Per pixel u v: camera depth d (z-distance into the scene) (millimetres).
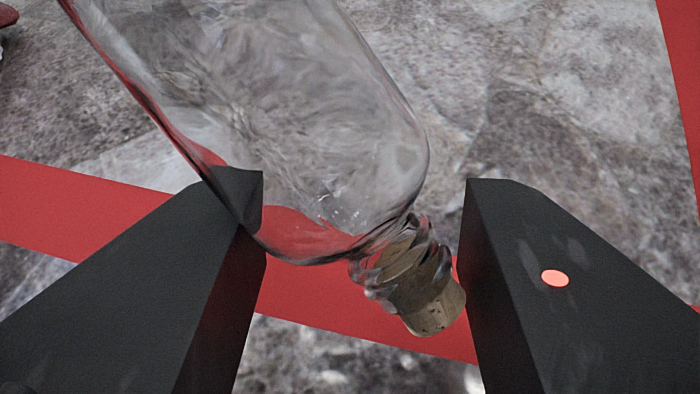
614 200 177
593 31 224
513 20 228
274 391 145
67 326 73
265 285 163
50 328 73
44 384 63
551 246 91
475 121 197
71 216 177
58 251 170
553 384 63
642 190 179
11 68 219
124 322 74
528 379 68
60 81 214
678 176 182
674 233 169
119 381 64
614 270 84
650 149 189
